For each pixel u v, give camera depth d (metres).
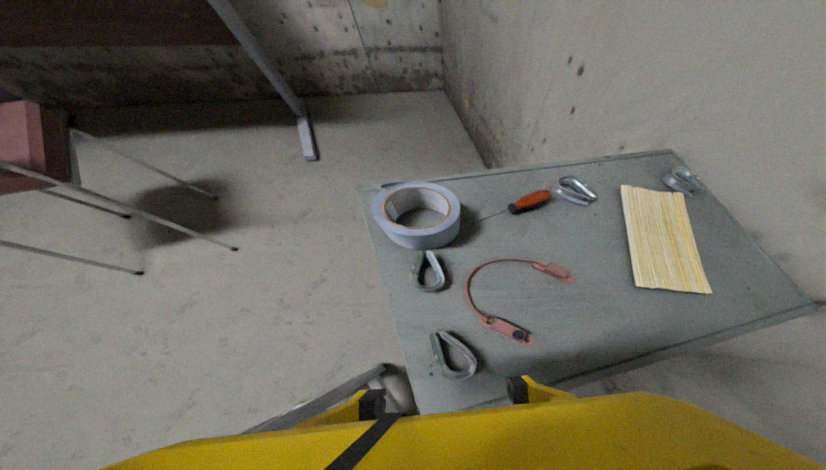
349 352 0.857
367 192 0.293
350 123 1.297
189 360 0.799
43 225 0.922
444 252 0.271
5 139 0.534
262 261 0.954
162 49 1.023
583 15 0.464
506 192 0.315
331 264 0.978
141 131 1.138
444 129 1.352
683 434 0.059
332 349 0.855
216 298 0.883
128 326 0.819
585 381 0.233
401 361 0.863
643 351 0.250
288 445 0.061
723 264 0.305
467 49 0.991
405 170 1.208
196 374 0.785
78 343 0.786
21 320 0.795
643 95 0.413
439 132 1.339
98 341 0.794
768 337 0.366
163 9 0.833
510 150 0.948
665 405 0.074
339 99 1.361
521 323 0.248
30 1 0.756
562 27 0.518
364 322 0.902
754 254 0.317
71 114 1.135
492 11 0.736
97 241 0.919
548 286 0.268
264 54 1.011
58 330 0.794
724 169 0.345
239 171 1.106
